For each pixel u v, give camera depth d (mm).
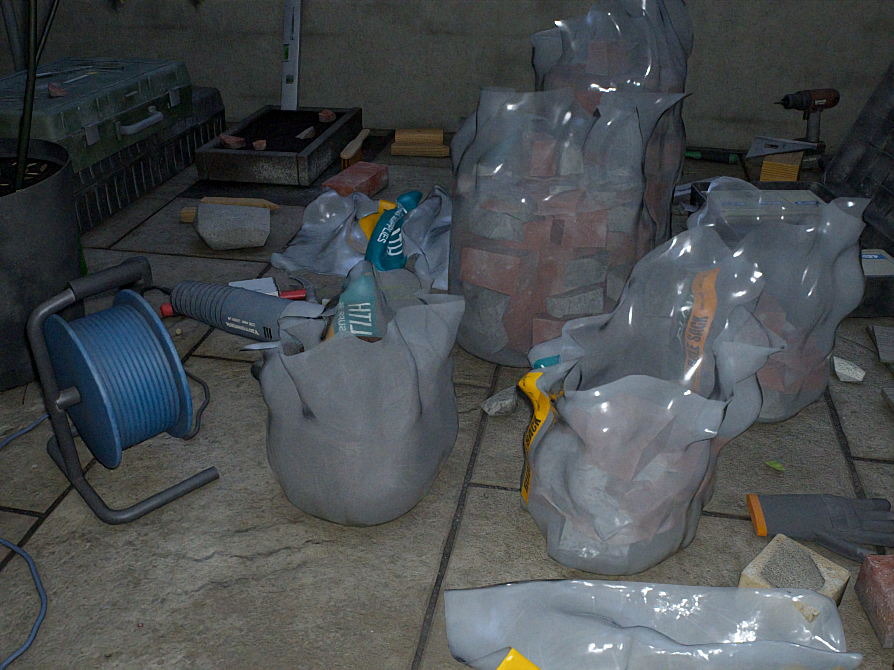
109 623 1013
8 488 1238
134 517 1165
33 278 1409
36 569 1083
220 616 1025
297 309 1443
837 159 2103
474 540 1142
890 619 946
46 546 1129
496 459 1300
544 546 1129
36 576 1068
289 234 2098
